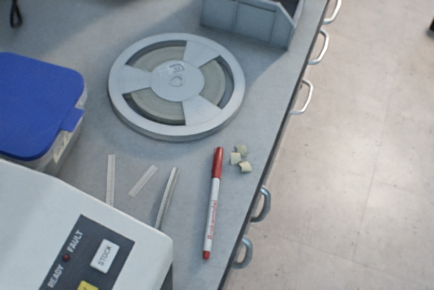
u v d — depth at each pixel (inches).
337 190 67.11
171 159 25.76
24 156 21.69
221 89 27.92
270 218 64.23
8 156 21.95
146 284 16.76
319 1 33.14
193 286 22.31
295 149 70.15
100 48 29.49
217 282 22.49
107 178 24.87
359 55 80.91
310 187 67.07
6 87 23.64
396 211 66.00
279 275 60.24
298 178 67.69
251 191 25.10
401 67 80.25
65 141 24.13
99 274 16.34
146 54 28.93
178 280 22.41
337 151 70.48
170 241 17.80
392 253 62.71
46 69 24.40
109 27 30.47
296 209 65.17
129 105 27.40
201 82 28.01
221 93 27.77
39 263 15.89
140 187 24.73
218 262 23.00
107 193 24.43
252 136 26.88
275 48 30.47
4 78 23.93
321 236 63.36
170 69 28.36
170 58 28.89
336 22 84.71
